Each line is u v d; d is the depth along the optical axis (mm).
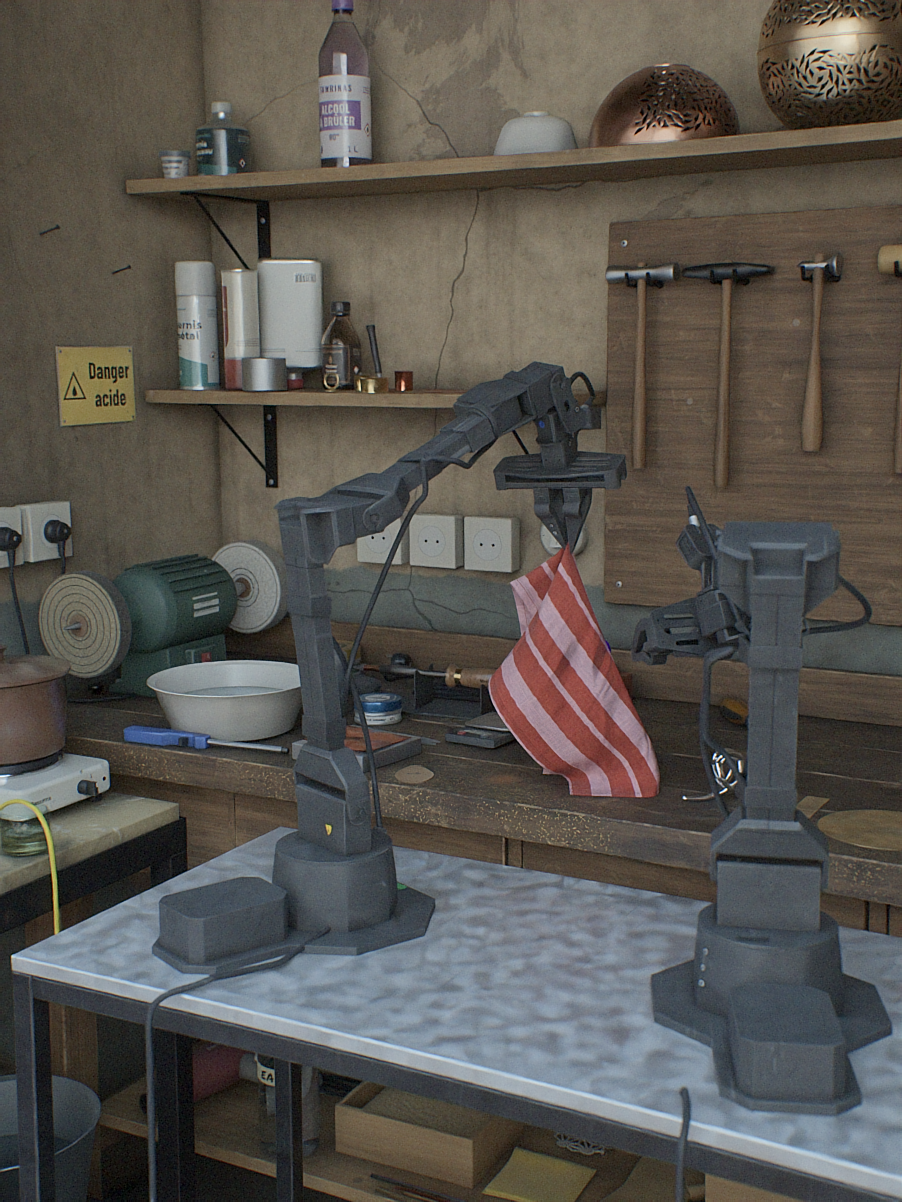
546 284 2371
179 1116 2114
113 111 2442
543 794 1875
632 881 1832
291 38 2527
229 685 2287
